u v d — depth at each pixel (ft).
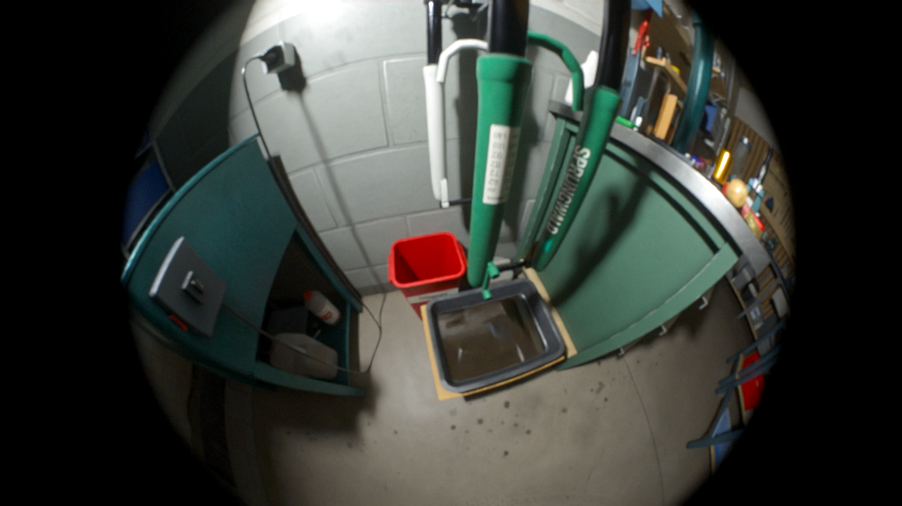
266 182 1.019
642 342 2.425
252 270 0.843
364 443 1.590
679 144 0.552
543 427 1.802
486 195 0.658
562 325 2.328
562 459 1.400
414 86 1.183
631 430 1.392
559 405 1.994
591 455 1.325
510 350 1.749
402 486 1.206
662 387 1.700
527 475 1.317
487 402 2.123
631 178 1.081
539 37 0.366
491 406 2.082
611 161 1.227
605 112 0.455
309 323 2.320
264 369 0.703
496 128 0.475
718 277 0.409
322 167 1.447
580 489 0.941
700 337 2.039
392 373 2.358
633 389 1.883
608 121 0.477
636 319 1.182
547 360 1.487
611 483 0.818
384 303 3.128
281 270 2.174
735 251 0.285
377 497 1.002
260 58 0.347
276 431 1.271
